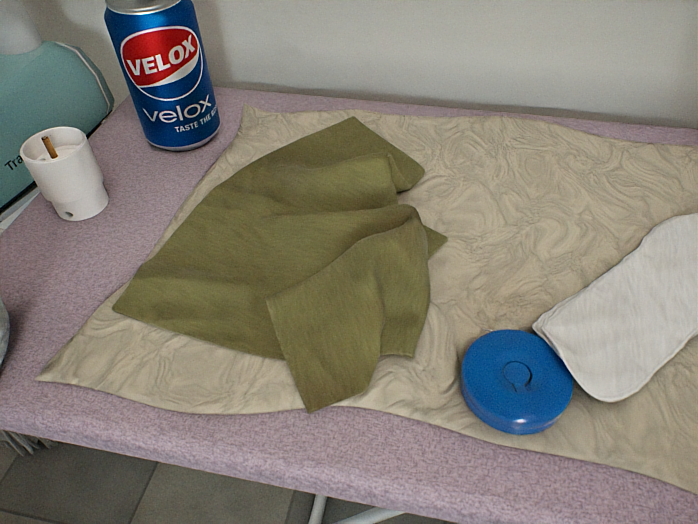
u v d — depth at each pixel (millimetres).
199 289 357
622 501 267
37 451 1220
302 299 346
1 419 313
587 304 341
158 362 326
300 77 548
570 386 290
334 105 514
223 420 301
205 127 459
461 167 445
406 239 346
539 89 506
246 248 384
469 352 305
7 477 1182
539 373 295
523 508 267
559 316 335
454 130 479
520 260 373
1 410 312
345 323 327
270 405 304
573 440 286
